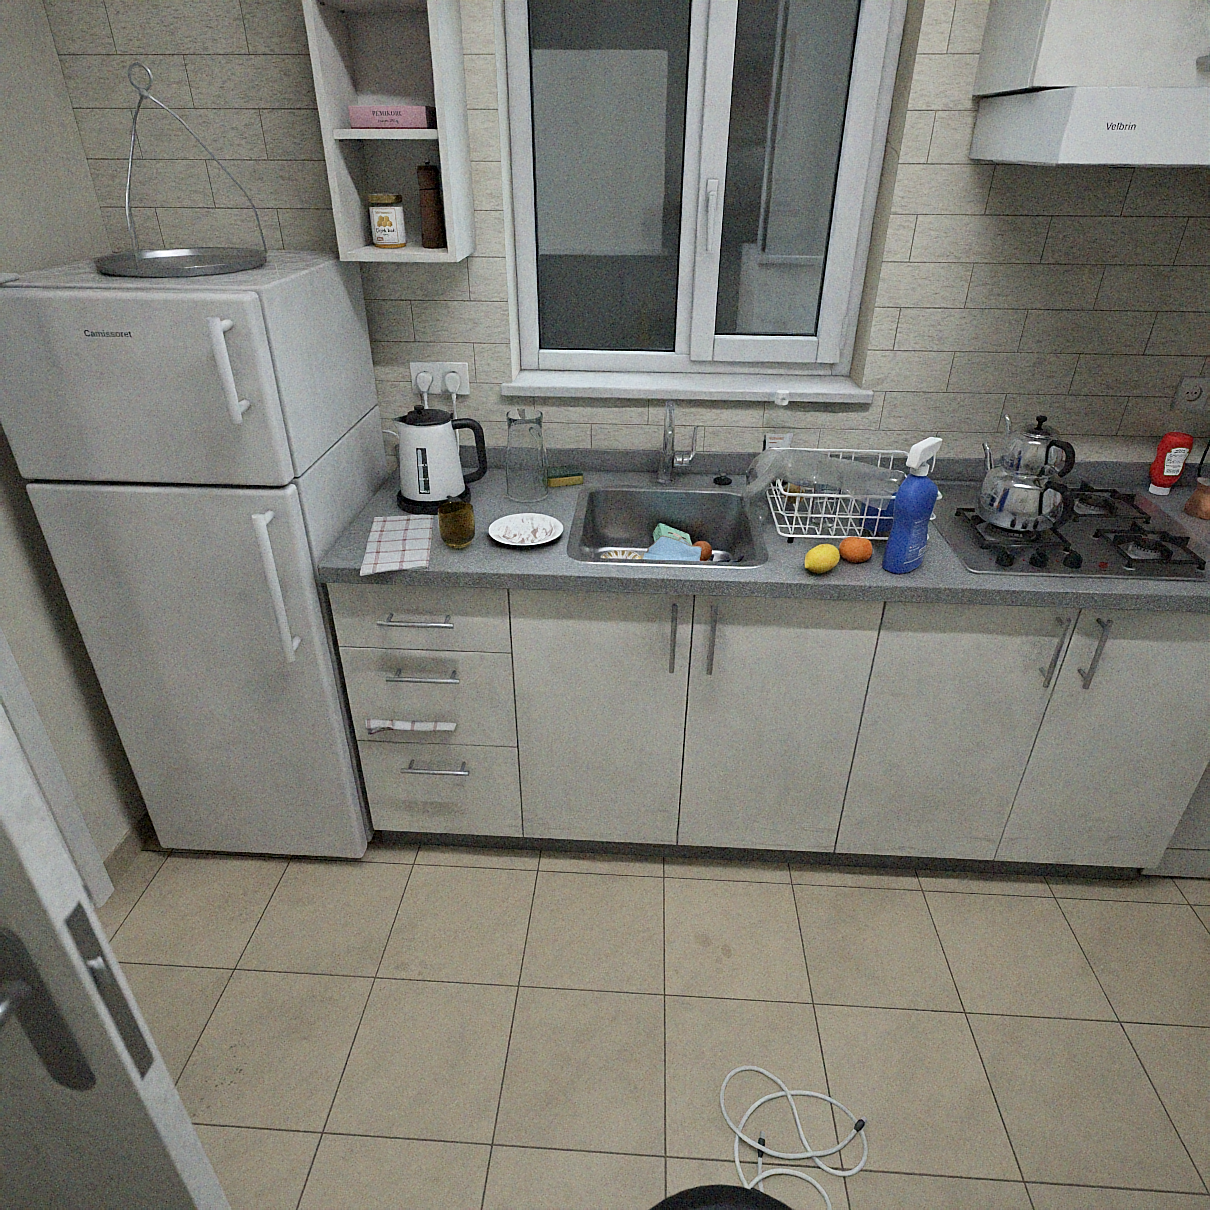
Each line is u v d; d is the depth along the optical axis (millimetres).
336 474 1838
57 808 1857
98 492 1618
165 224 1961
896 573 1677
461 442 2191
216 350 1398
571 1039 1729
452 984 1841
